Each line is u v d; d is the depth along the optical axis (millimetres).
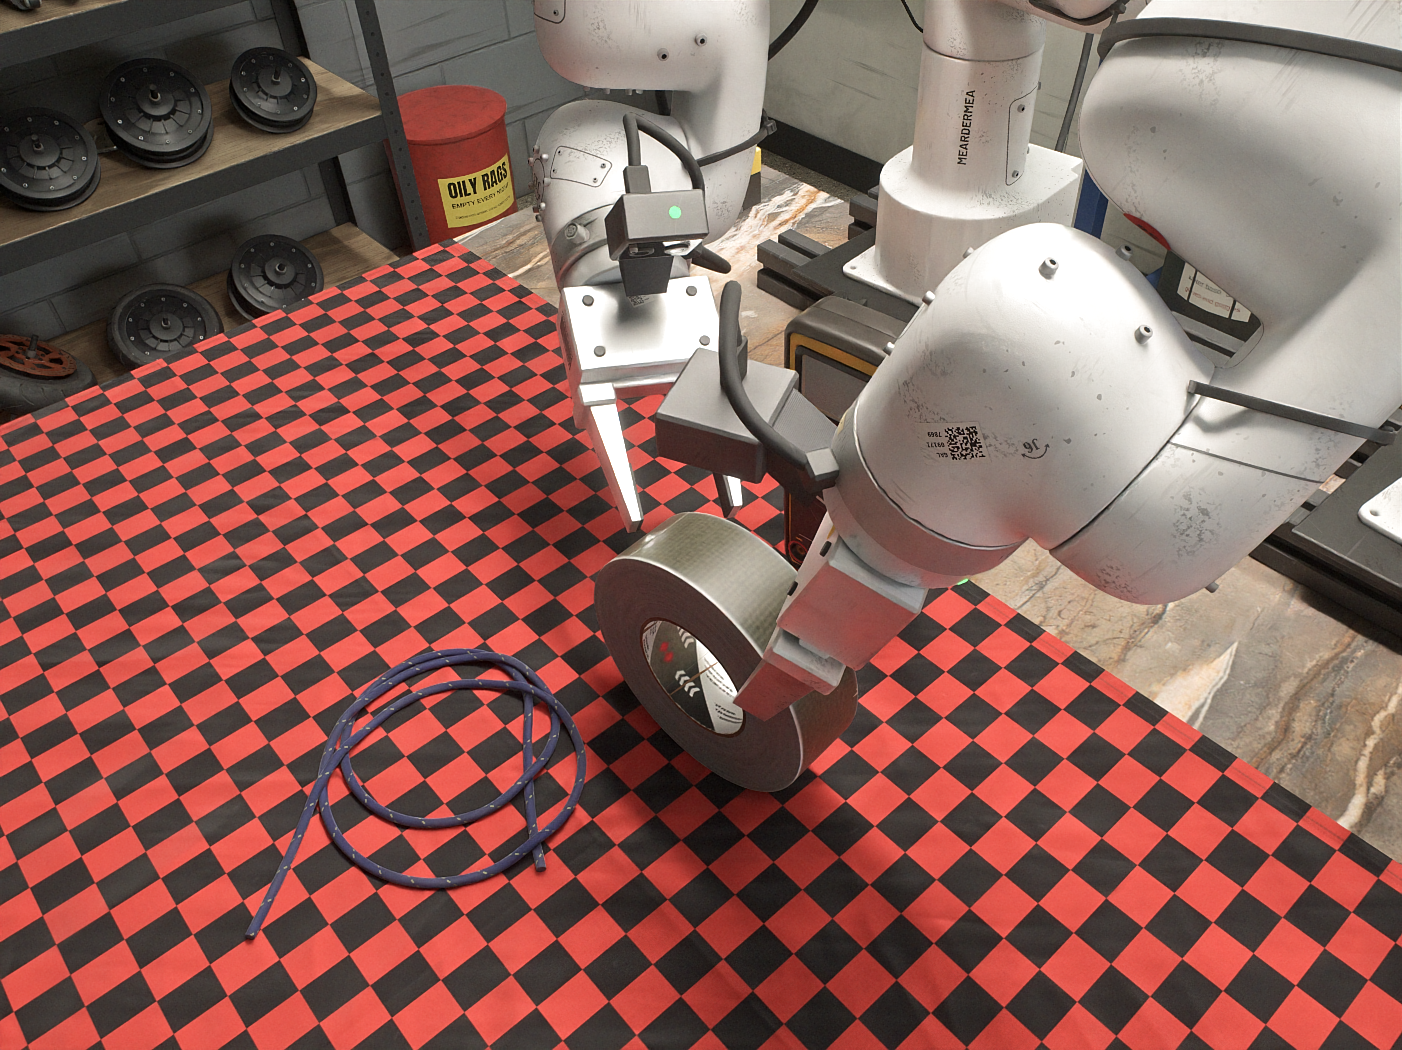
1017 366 313
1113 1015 493
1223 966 507
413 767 604
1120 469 316
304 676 654
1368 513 644
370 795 592
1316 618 655
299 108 2139
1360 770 579
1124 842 554
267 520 755
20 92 2149
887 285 842
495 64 2792
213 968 526
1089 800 572
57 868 568
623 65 578
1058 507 329
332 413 839
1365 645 639
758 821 571
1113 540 325
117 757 617
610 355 588
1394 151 282
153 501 774
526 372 868
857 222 984
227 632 682
